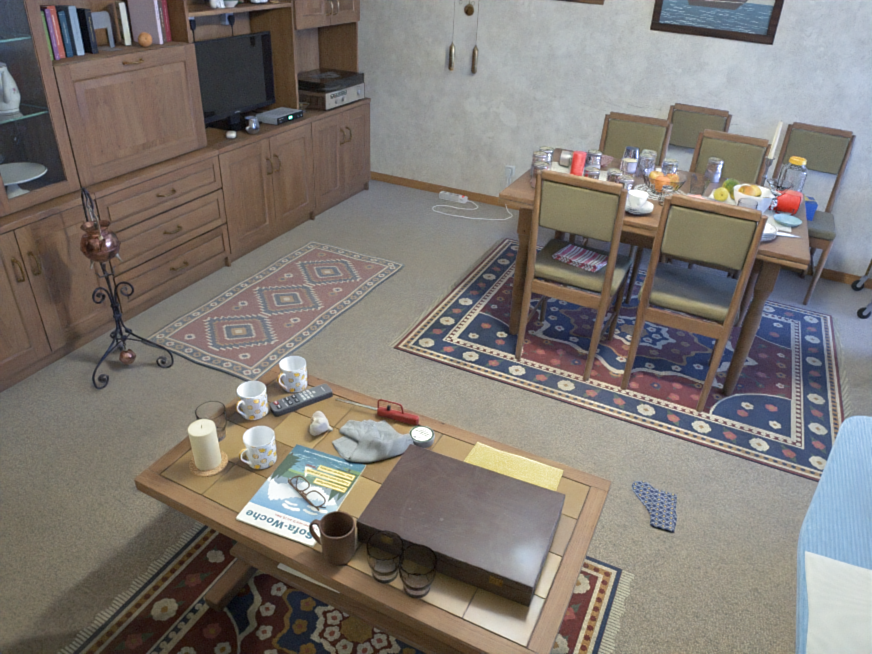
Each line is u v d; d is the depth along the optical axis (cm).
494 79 441.0
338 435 177.7
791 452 256.0
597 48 401.6
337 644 178.0
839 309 366.7
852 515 110.6
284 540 145.7
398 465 158.8
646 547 213.1
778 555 211.5
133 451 241.2
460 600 134.4
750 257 236.4
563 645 180.6
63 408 260.4
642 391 288.2
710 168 310.9
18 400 263.1
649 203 271.8
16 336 261.9
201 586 191.7
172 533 209.1
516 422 266.9
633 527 220.4
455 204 482.8
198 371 287.3
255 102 388.4
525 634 128.1
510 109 445.9
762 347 325.2
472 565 134.2
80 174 277.9
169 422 256.6
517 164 462.5
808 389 294.7
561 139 439.5
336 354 304.1
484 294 360.7
